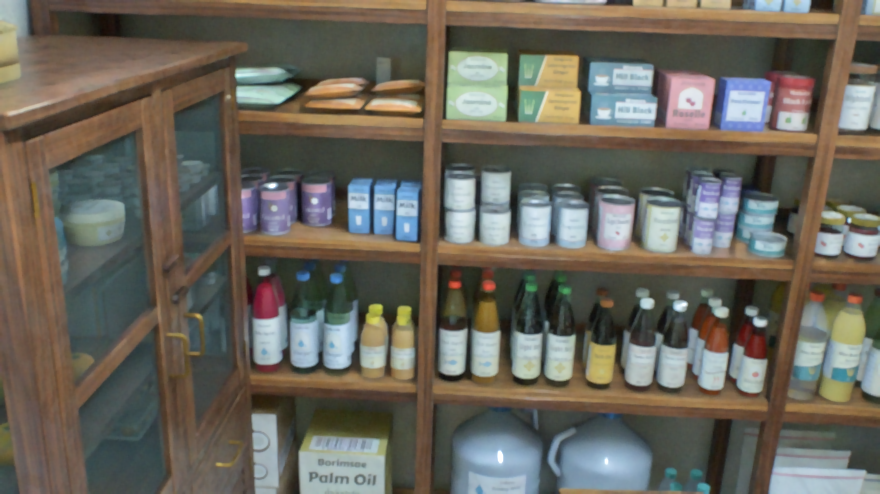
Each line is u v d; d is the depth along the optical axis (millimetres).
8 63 1090
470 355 2179
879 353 2021
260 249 1983
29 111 921
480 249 1955
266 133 1890
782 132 1844
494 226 1952
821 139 1830
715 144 1849
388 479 2395
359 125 1873
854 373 2036
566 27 1783
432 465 2537
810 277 1939
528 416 2522
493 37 2165
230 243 1810
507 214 1957
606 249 1961
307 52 2201
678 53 2156
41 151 993
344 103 1885
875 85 1891
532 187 2116
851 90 1819
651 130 1845
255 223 2010
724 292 2362
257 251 1985
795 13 1750
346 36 2183
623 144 1859
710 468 2503
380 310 2114
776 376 2020
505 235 1971
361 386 2088
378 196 1988
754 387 2054
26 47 1526
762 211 2003
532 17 1780
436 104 1846
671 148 1856
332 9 1795
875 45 2125
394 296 2416
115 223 1241
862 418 2050
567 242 1959
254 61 2216
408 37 2176
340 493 2277
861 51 2132
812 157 1859
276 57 2209
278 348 2108
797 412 2055
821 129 1823
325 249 1975
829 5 2077
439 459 2587
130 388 1385
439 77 1827
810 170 1867
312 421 2390
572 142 1863
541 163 2267
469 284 2392
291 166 2304
